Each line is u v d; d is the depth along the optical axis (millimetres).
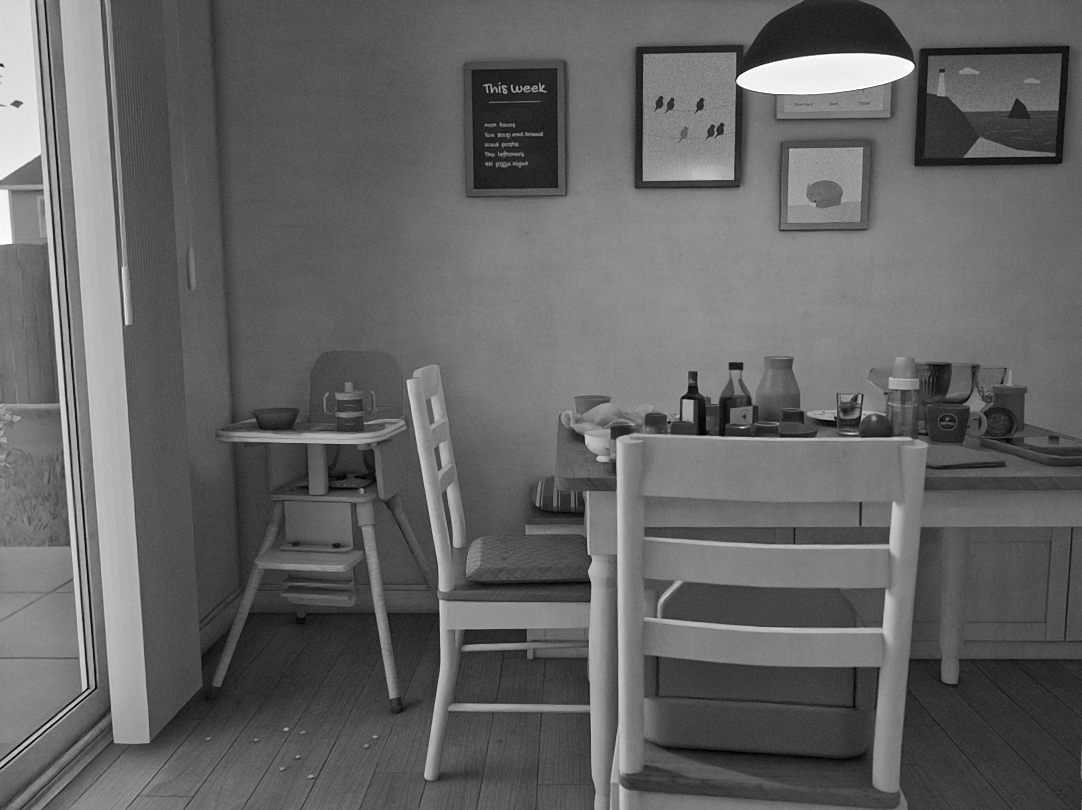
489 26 2845
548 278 2939
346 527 2478
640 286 2933
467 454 3020
